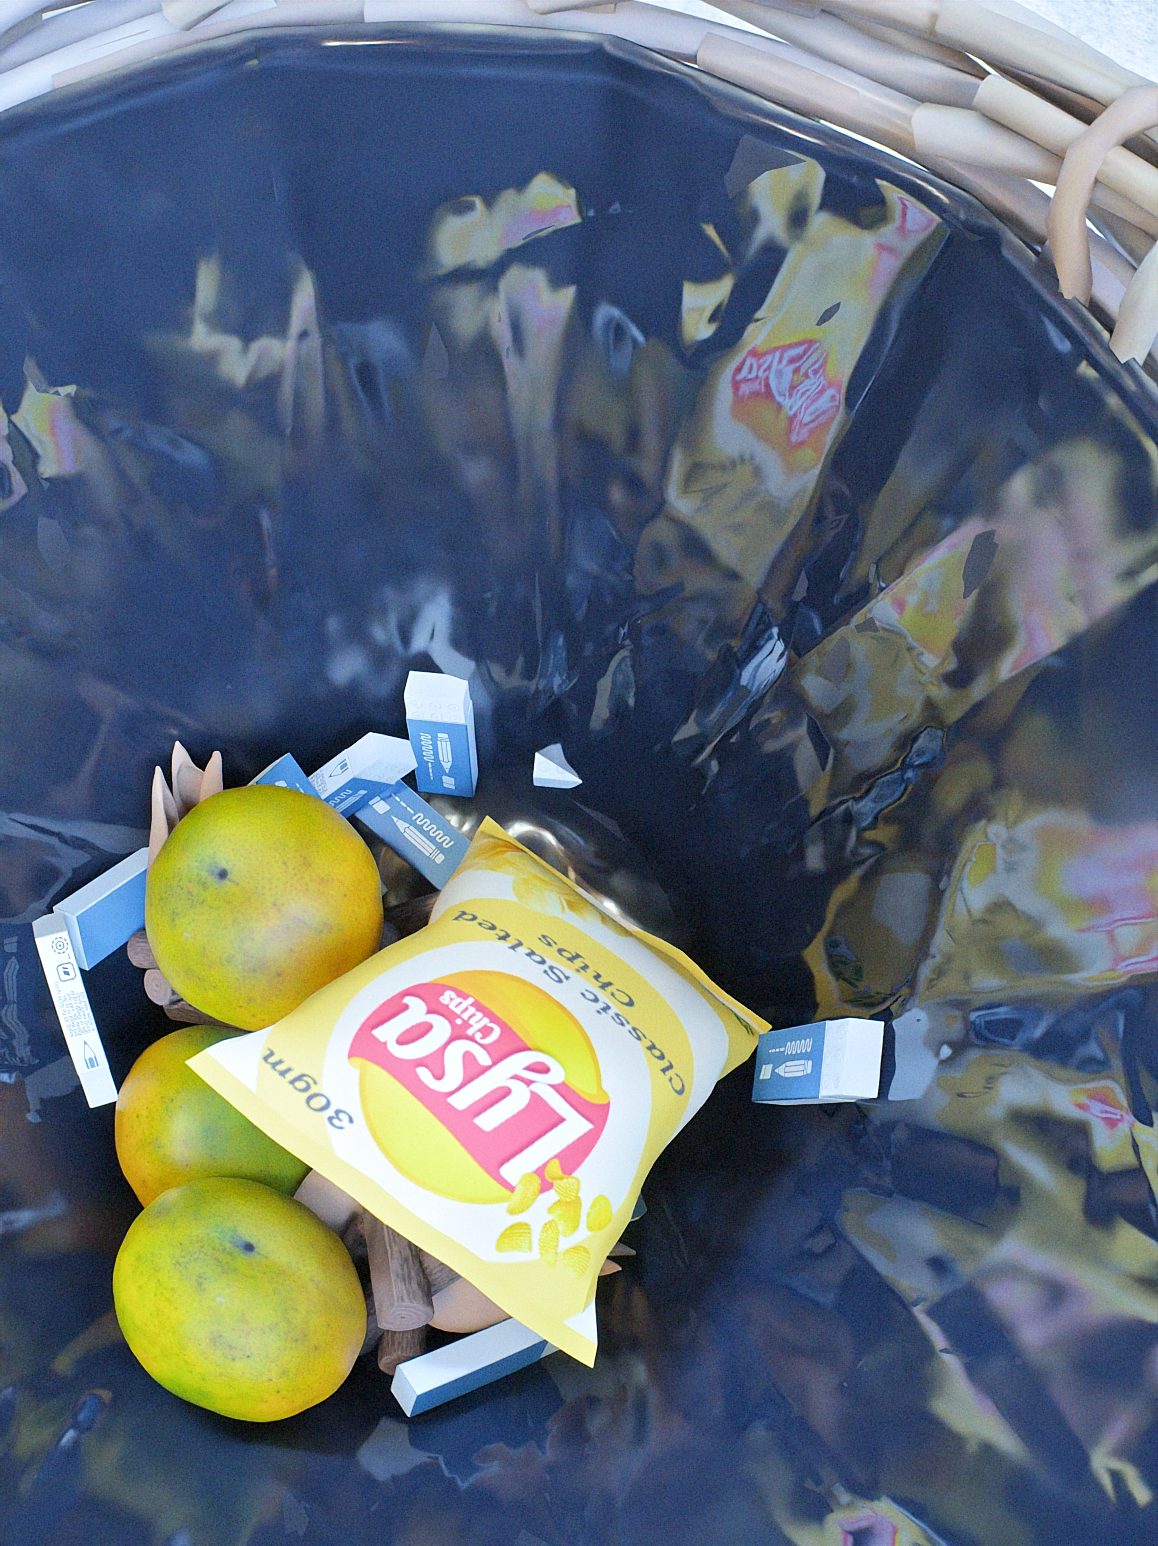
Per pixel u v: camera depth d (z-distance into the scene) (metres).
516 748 0.450
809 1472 0.227
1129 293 0.164
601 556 0.332
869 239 0.207
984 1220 0.242
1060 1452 0.172
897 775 0.299
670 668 0.360
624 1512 0.248
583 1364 0.333
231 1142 0.338
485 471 0.310
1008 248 0.185
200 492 0.311
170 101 0.203
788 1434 0.246
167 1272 0.271
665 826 0.426
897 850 0.297
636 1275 0.370
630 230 0.232
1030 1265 0.221
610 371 0.270
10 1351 0.257
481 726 0.439
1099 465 0.195
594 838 0.462
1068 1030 0.232
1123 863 0.216
